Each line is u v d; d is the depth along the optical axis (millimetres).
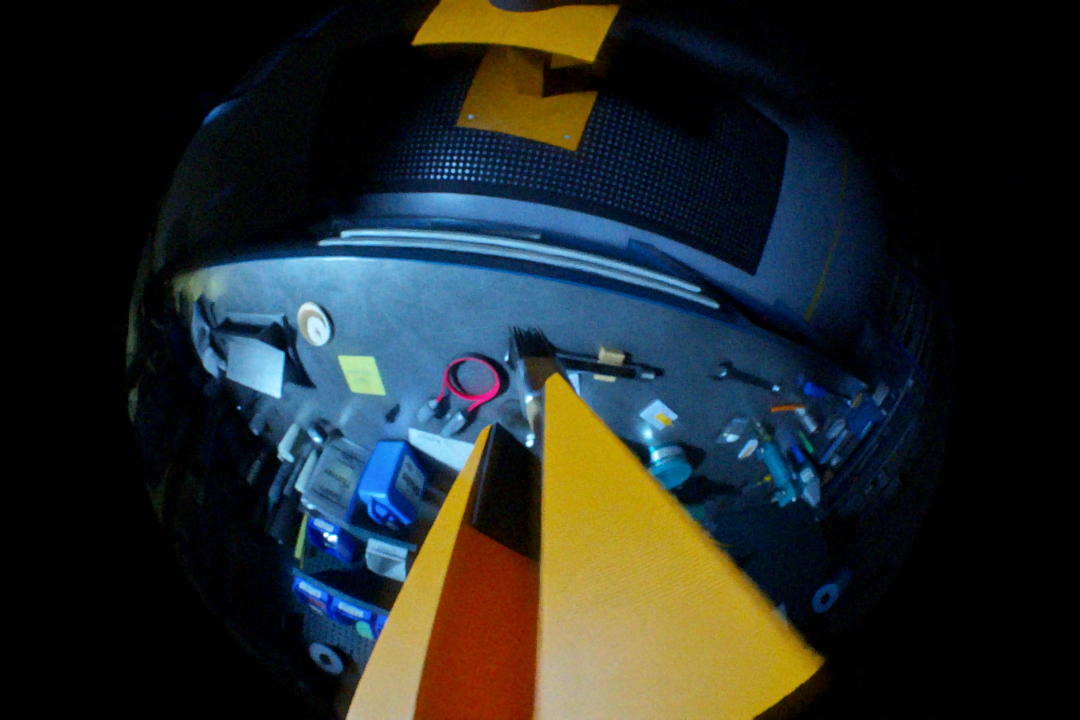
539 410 80
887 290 946
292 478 522
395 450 470
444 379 397
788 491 415
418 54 530
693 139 809
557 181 972
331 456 453
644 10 334
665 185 954
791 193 850
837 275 1069
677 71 587
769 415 480
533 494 60
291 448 445
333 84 502
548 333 364
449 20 166
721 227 1044
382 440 499
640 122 791
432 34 186
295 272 290
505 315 348
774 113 577
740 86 544
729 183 900
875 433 901
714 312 381
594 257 505
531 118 796
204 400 431
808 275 1117
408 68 576
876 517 636
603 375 369
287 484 499
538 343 125
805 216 905
